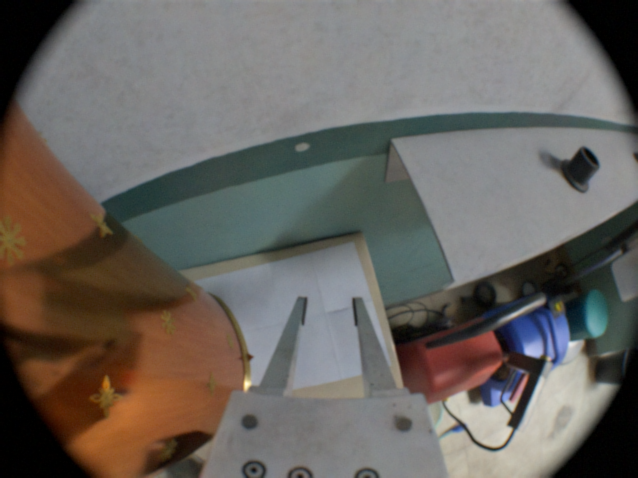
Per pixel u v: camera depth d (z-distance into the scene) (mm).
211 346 187
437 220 161
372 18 109
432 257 541
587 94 147
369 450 62
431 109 178
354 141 200
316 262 327
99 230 101
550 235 143
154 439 85
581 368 725
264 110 157
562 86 146
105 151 142
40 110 84
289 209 270
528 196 162
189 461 205
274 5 95
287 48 121
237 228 282
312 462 58
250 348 282
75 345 57
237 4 90
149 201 207
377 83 152
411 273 625
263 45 116
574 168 154
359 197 275
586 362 729
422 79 151
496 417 759
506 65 136
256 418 73
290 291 313
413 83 154
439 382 494
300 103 158
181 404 119
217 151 179
